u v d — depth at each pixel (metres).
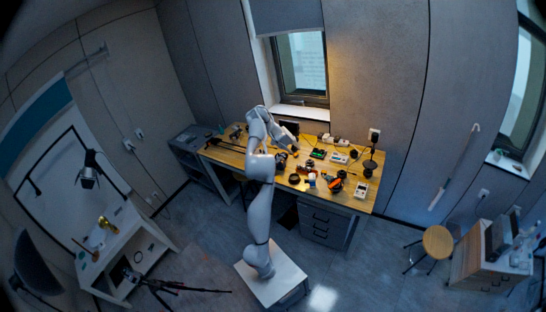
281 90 1.734
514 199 0.636
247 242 1.874
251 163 0.625
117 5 1.016
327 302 1.273
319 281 1.439
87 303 0.967
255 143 0.718
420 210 1.413
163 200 2.420
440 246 0.980
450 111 0.809
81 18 0.721
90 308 0.943
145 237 1.798
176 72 2.085
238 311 1.309
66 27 0.610
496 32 0.294
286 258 0.997
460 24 0.452
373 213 1.802
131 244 1.724
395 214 1.639
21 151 0.499
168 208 2.415
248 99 1.750
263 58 1.496
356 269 1.446
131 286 1.293
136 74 1.638
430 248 1.005
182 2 1.257
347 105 1.250
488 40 0.372
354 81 1.102
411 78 0.862
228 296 1.431
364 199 1.017
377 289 1.246
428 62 0.734
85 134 1.251
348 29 0.885
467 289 0.774
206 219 2.184
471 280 0.706
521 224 0.593
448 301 0.870
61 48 0.687
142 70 1.684
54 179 0.959
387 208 1.655
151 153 2.119
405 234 1.564
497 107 0.543
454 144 0.902
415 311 0.957
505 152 0.682
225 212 2.230
